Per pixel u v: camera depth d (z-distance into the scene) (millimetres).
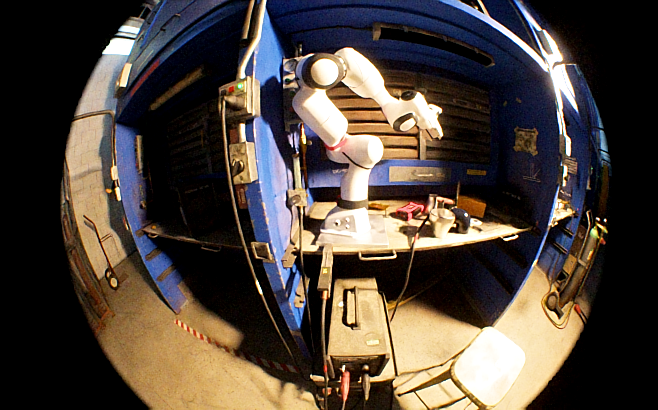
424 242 602
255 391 508
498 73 480
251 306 1241
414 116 540
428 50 546
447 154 884
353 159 580
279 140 558
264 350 842
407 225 756
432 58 590
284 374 681
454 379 246
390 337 691
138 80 268
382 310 881
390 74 762
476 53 377
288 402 480
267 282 1572
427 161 894
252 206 447
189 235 702
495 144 801
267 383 590
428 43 429
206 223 755
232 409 310
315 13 337
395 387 561
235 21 286
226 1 195
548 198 399
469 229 605
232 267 1764
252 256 1777
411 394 482
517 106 519
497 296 742
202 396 296
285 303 573
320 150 942
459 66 582
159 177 941
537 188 489
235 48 461
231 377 554
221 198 1566
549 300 457
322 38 531
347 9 321
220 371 567
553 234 782
